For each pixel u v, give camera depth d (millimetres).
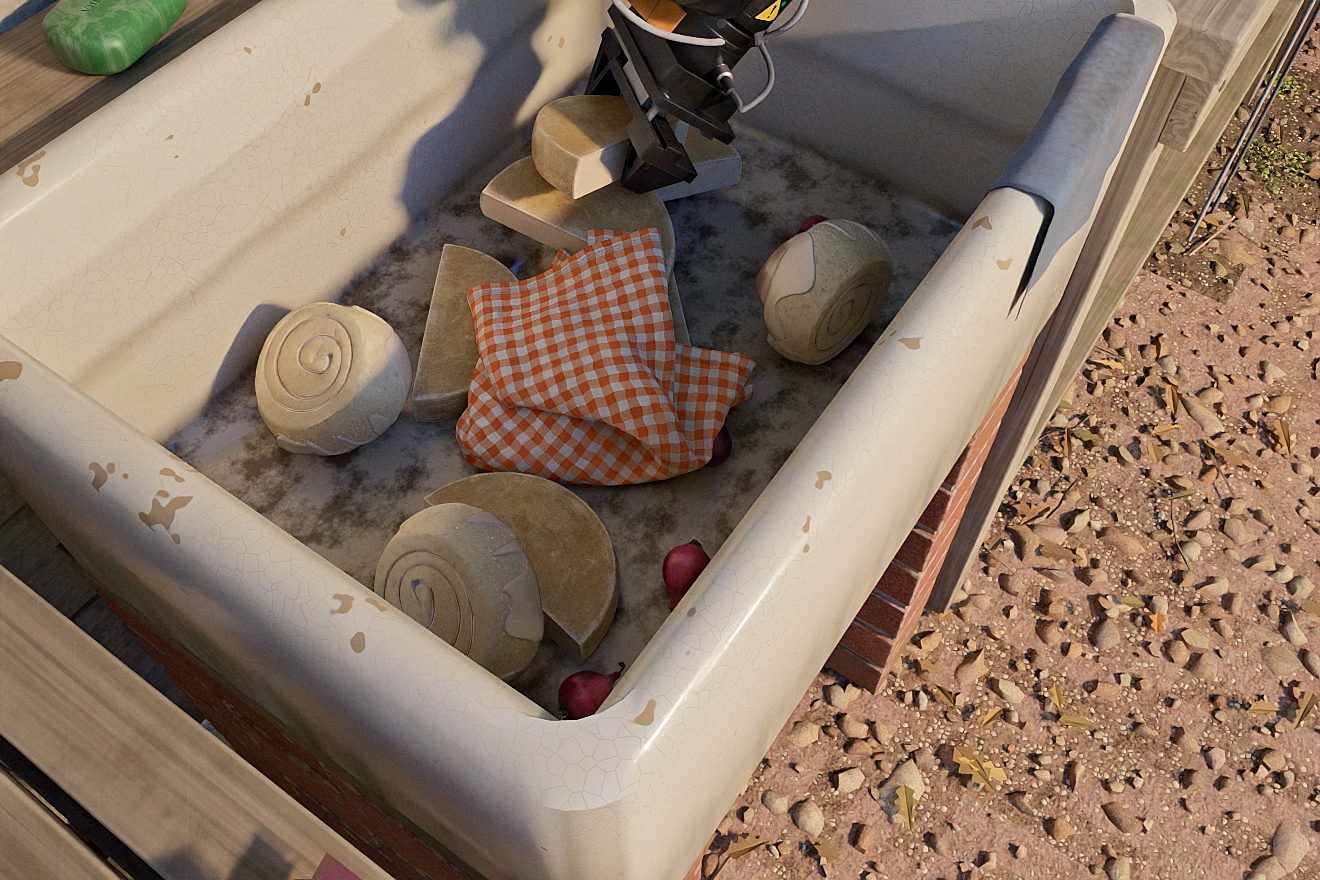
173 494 460
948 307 519
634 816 424
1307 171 1885
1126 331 1683
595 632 638
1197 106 759
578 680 614
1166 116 778
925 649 1384
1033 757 1311
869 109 834
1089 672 1374
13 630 452
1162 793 1285
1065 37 704
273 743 777
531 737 402
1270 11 863
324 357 698
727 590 435
